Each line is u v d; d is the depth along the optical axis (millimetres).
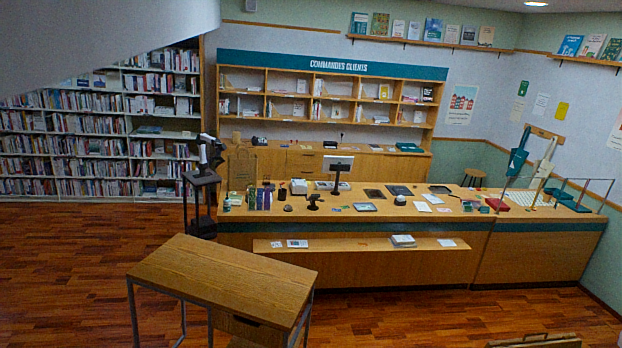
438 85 4946
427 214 3298
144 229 4262
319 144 5016
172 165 4808
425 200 3577
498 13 4828
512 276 3778
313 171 4880
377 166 5014
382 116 5137
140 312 3094
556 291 3908
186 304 3228
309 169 4859
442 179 5745
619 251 3589
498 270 3709
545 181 4481
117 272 3531
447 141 5484
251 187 3268
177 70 4247
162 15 1276
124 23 875
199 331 2967
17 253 3651
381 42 4734
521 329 3333
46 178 4543
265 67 4369
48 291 3217
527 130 4758
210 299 1967
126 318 3020
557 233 3634
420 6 4631
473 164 5726
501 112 5272
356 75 4581
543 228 3568
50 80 546
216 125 4821
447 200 3627
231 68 4550
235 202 3121
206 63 4492
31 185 4507
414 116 5146
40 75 518
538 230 3568
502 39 4981
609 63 3602
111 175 4615
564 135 4232
